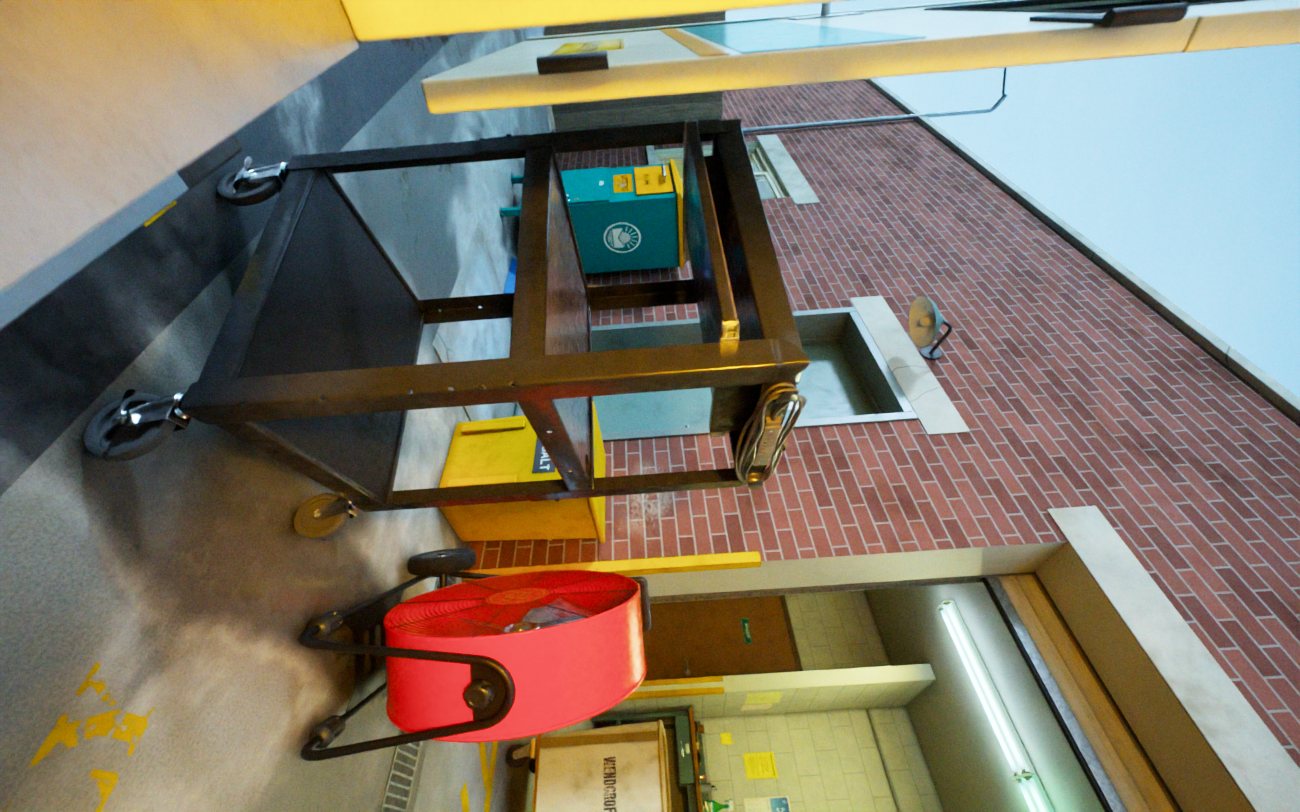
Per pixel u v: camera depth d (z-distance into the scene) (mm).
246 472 1150
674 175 3610
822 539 2305
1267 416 2625
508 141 1137
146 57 306
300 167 1134
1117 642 2021
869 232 4149
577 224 3550
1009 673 3740
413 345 1544
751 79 696
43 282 451
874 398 3150
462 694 1176
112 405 852
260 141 1286
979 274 3649
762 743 5382
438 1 529
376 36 548
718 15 5228
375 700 1556
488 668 1161
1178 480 2401
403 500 1326
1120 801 1864
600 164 5483
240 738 1073
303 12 462
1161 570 2115
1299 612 1970
